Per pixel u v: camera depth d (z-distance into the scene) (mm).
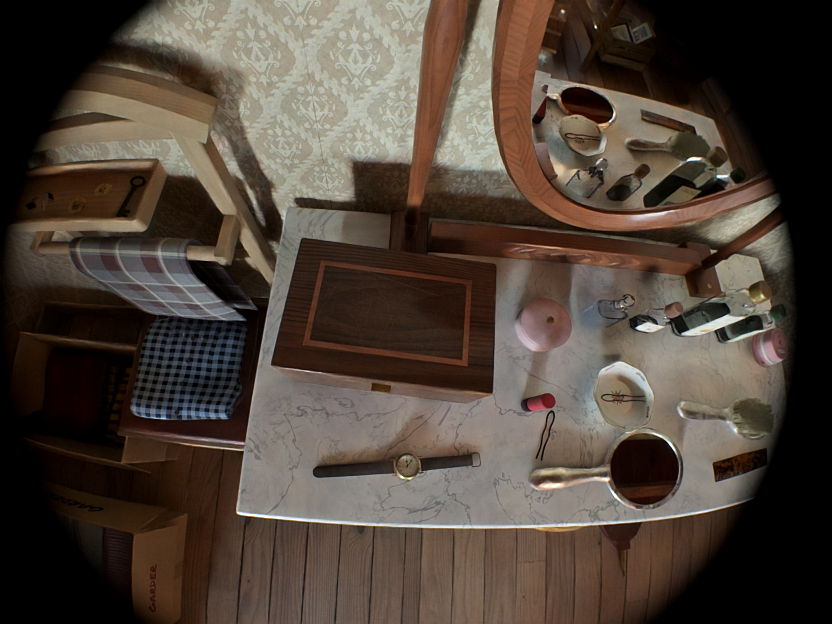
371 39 324
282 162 497
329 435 452
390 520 423
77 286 999
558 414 478
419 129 333
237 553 1023
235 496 1081
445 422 466
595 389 473
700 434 478
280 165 503
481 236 513
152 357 698
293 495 425
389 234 557
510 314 524
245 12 294
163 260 468
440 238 510
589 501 441
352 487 433
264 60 346
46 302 1147
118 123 330
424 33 248
